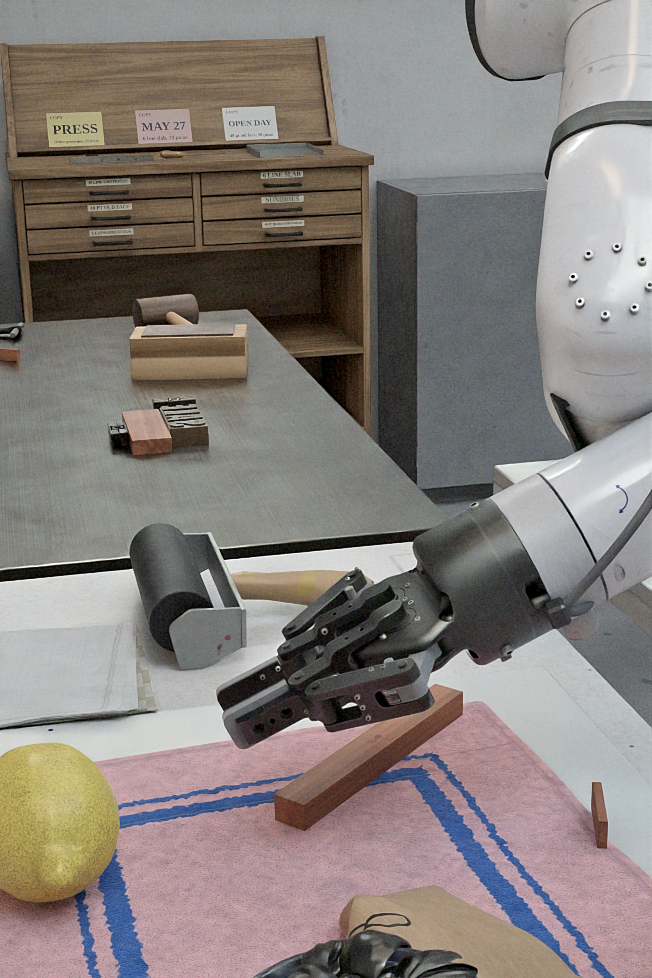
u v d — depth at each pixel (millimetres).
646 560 709
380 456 1505
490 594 698
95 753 877
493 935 648
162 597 1000
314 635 742
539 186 3968
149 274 4138
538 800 808
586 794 819
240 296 4217
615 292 691
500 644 711
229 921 705
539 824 784
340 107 4140
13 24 3877
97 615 1110
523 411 4093
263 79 3979
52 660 1011
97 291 4119
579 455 726
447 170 4266
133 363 1851
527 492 717
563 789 819
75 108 3860
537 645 1040
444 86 4189
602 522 700
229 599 1057
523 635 713
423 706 677
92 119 3862
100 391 1803
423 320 3944
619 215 707
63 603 1135
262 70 3983
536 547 699
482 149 4271
